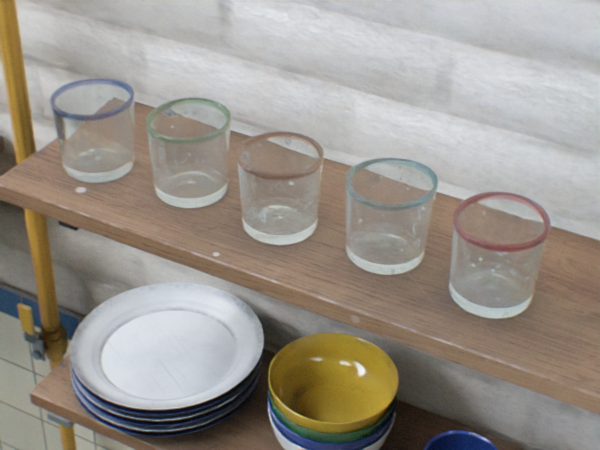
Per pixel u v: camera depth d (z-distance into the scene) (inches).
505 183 44.58
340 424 46.12
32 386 69.25
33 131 53.84
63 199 44.92
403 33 43.46
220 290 55.90
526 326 39.01
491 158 44.26
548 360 37.55
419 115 45.06
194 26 48.17
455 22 41.88
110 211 44.29
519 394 50.46
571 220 44.28
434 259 42.17
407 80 44.32
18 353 68.02
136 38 50.47
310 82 46.90
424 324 38.96
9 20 49.70
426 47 43.21
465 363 38.29
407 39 43.48
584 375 36.97
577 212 43.72
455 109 43.99
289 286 40.58
